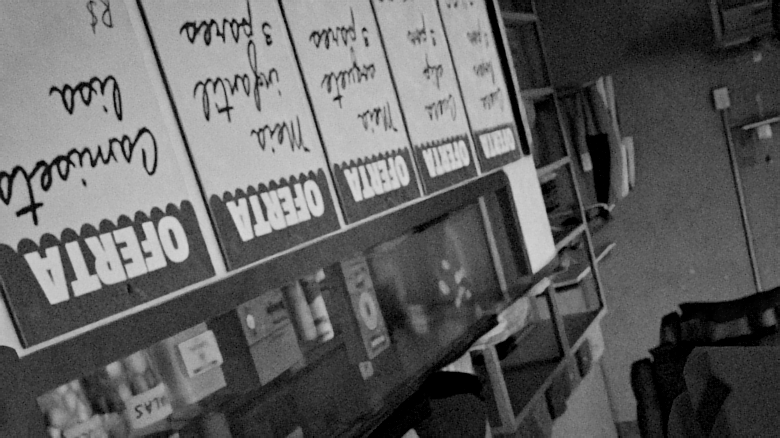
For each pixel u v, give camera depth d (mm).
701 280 6209
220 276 723
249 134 781
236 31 788
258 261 773
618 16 5863
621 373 6595
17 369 101
